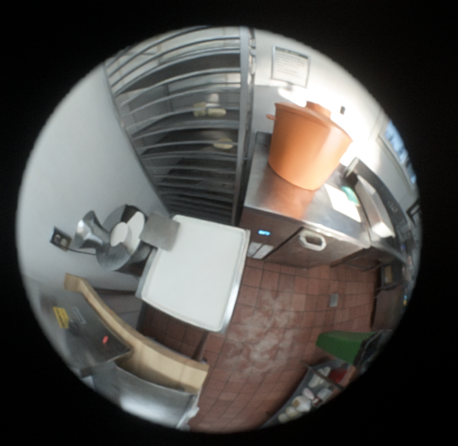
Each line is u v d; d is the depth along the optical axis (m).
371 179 0.380
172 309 0.319
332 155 0.259
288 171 0.449
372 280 0.761
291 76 0.191
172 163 0.965
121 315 0.594
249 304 1.007
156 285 0.359
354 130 0.244
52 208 0.137
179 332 0.877
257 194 0.460
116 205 0.537
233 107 0.257
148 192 0.793
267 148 0.681
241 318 0.944
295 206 0.427
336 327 0.657
